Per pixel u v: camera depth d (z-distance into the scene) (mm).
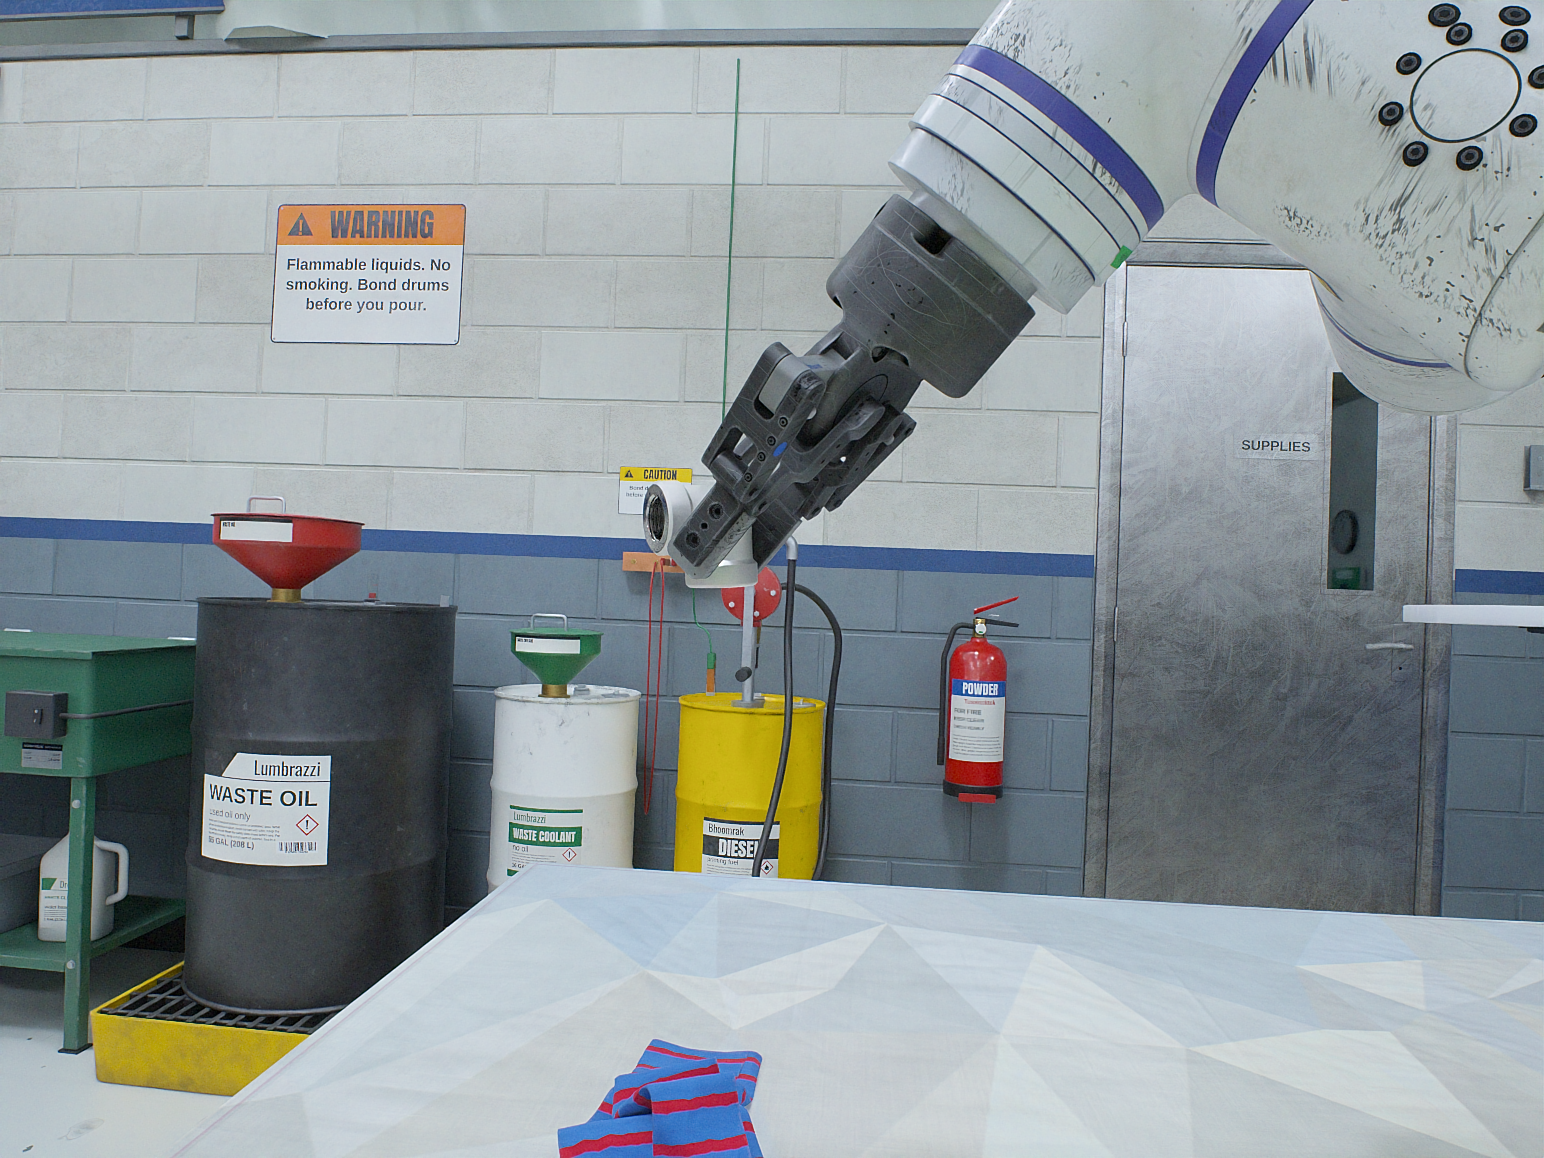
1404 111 285
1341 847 2584
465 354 2780
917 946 917
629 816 2449
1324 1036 744
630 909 991
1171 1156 571
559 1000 762
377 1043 675
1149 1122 610
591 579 2740
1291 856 2594
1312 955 925
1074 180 346
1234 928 1000
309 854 2118
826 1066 671
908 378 427
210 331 2843
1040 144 343
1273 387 2617
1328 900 2584
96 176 2881
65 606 2865
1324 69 297
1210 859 2610
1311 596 2601
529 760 2327
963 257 368
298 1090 606
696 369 2726
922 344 380
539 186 2775
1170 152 347
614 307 2751
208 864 2138
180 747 2503
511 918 948
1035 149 344
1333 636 2595
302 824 2115
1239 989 835
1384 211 297
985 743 2480
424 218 2794
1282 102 307
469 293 2786
